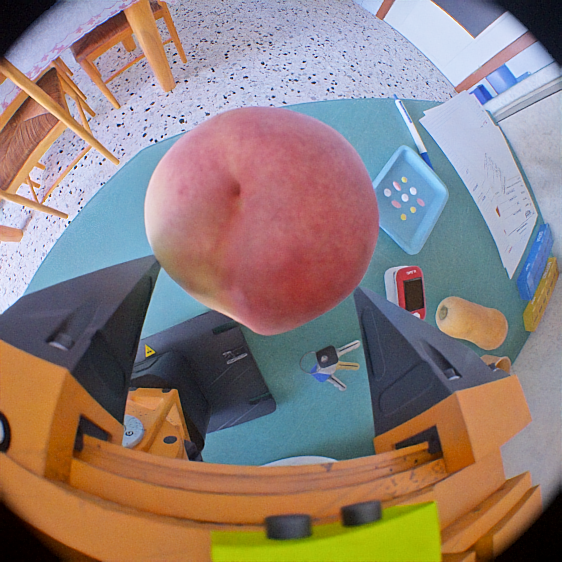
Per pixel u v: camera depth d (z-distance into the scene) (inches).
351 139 10.21
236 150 2.17
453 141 10.57
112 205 9.27
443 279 10.94
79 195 33.39
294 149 2.14
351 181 2.34
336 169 2.25
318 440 10.62
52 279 9.01
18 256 31.89
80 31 10.22
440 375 2.13
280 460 10.26
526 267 11.46
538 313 11.13
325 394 10.53
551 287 11.35
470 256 11.12
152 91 33.78
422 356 2.44
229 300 2.75
